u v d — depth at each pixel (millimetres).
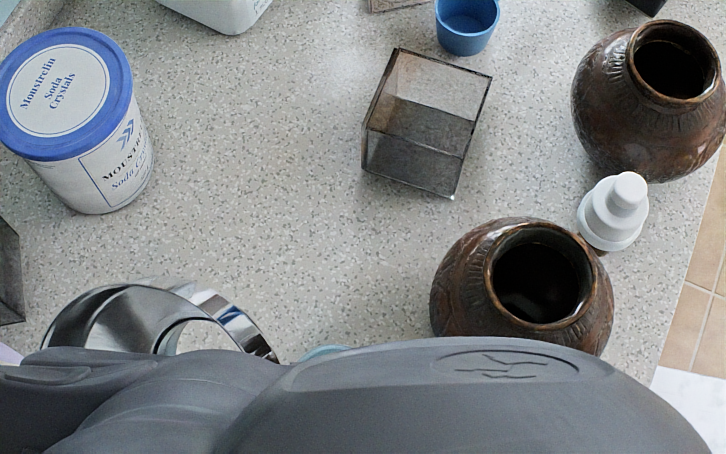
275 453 167
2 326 667
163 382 245
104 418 235
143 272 683
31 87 601
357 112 733
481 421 162
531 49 755
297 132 726
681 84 701
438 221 696
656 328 660
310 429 168
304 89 741
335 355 211
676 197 701
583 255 549
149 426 199
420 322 666
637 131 619
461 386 167
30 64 608
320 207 701
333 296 674
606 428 161
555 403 164
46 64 608
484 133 724
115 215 701
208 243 691
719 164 1706
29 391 269
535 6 772
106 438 190
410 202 702
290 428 170
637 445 160
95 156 609
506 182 707
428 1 769
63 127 588
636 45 612
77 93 598
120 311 486
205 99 739
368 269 682
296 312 670
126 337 499
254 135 726
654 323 662
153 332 503
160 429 197
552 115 730
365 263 683
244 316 441
